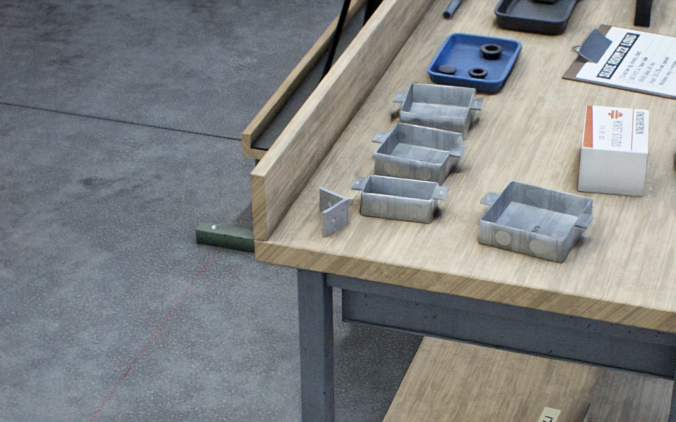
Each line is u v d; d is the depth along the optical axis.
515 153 2.205
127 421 3.043
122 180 3.841
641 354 2.047
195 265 3.521
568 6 2.639
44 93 4.236
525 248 1.972
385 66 2.414
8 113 4.133
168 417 3.056
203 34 4.577
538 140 2.239
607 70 2.429
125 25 4.622
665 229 2.037
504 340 2.099
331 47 3.304
